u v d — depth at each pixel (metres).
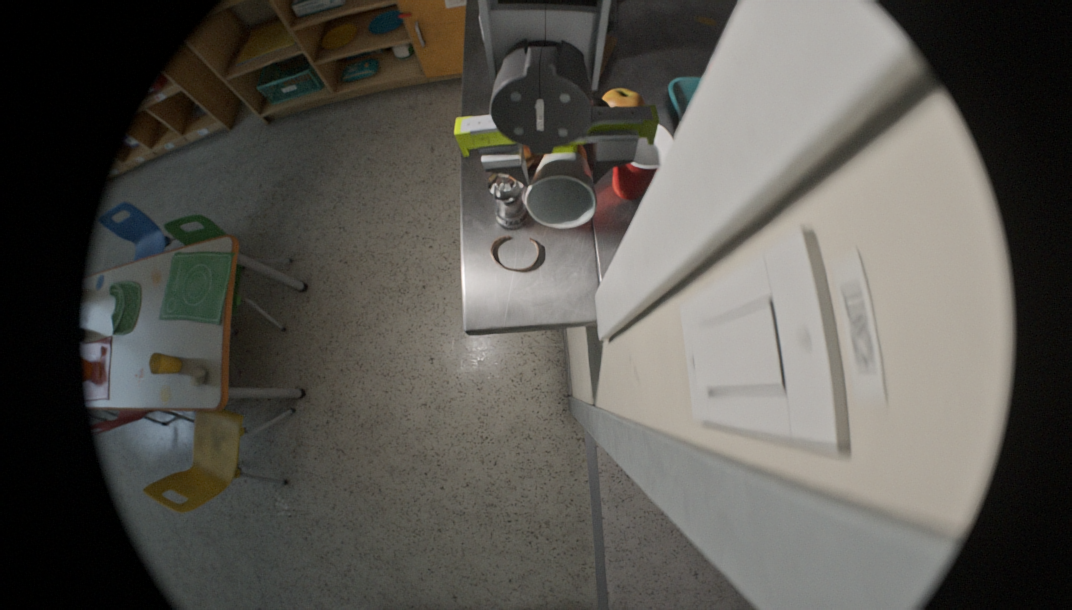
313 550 1.264
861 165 0.074
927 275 0.060
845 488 0.088
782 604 0.098
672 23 0.592
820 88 0.068
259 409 1.360
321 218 1.501
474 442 1.348
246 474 1.079
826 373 0.092
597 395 0.643
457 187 1.518
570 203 0.426
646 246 0.239
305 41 1.211
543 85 0.175
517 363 1.396
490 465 1.334
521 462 1.336
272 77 1.567
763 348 0.125
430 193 1.514
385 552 1.271
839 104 0.064
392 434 1.350
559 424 1.359
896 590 0.054
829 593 0.076
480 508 1.306
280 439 1.340
